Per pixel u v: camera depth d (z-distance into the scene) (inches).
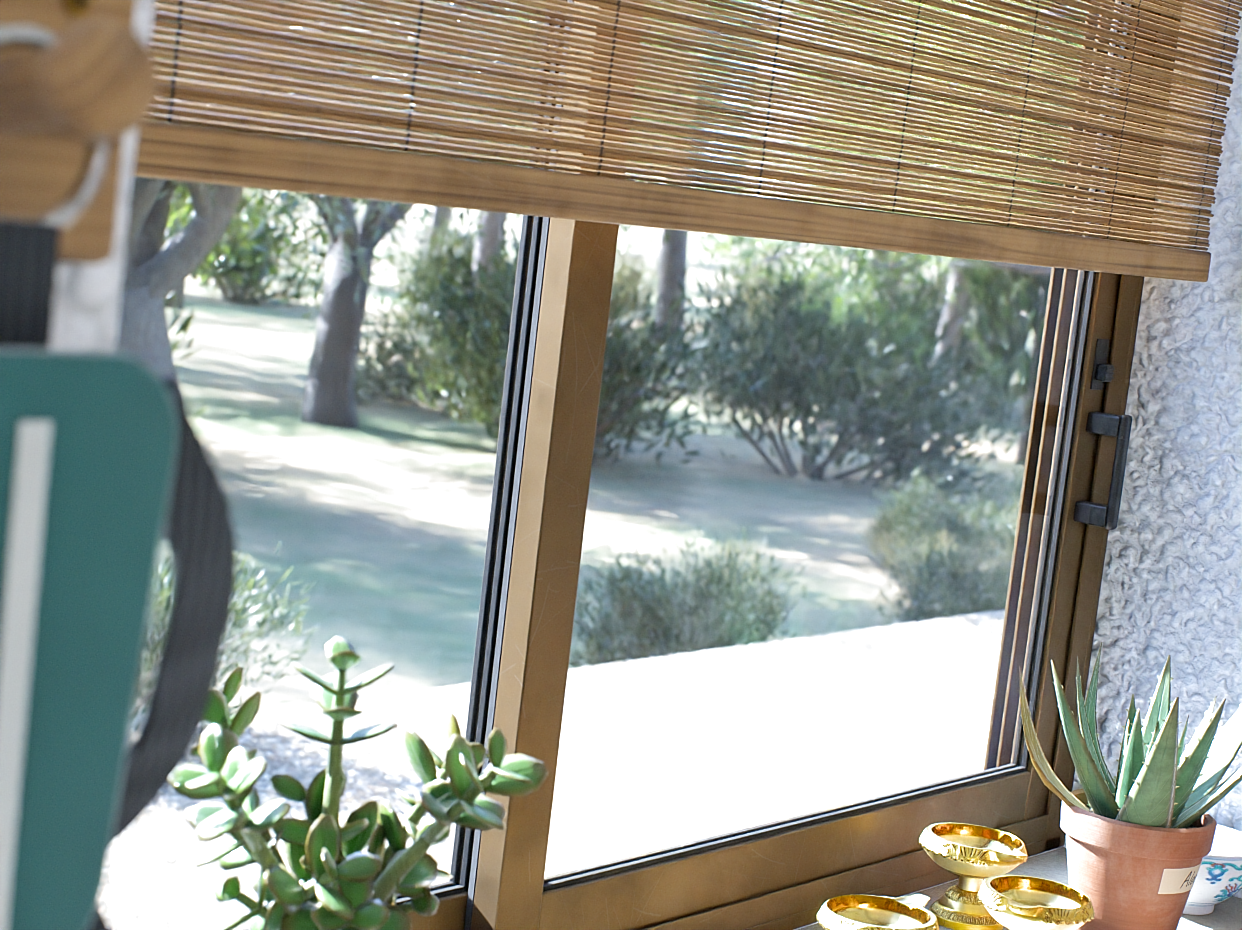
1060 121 71.06
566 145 53.30
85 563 21.01
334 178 47.53
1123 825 72.52
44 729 20.95
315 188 47.17
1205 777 76.47
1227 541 81.28
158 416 21.39
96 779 21.51
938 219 66.09
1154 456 82.91
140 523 21.43
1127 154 74.81
